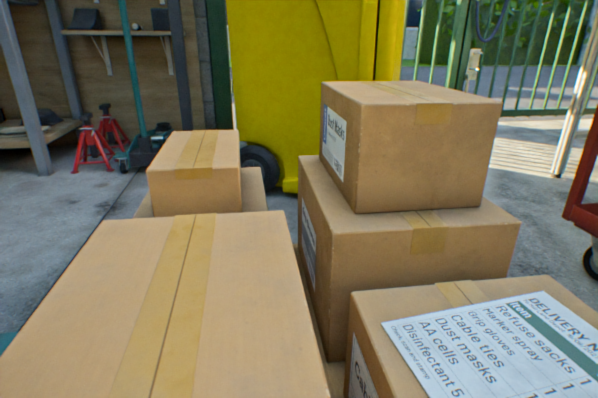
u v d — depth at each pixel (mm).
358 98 497
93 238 388
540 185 1598
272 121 1372
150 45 1999
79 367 237
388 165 491
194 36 2015
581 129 1624
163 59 2036
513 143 2242
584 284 952
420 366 335
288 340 259
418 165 498
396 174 498
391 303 418
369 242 476
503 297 429
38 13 1866
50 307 289
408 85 639
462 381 321
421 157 494
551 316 397
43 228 1213
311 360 243
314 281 629
